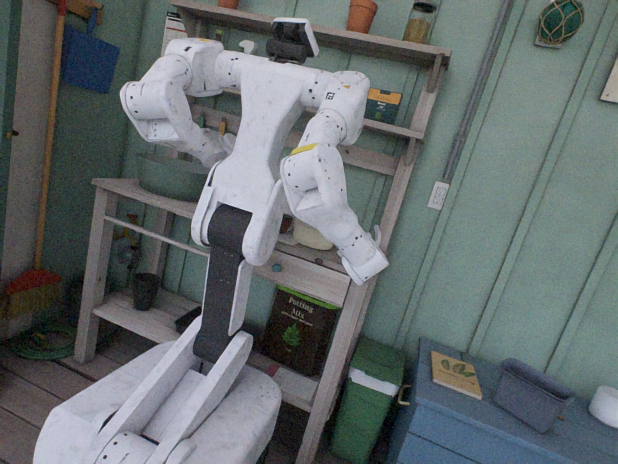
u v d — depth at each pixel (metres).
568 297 1.559
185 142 0.982
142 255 2.185
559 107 1.475
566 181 1.503
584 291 1.528
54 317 2.034
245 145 1.076
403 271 1.747
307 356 1.627
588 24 1.412
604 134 1.445
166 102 0.879
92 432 0.995
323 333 1.591
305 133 0.892
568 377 1.602
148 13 1.952
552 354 1.604
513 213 1.576
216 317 1.206
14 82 1.186
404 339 1.779
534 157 1.524
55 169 1.771
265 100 1.056
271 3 1.754
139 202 2.126
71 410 1.029
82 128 1.835
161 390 1.150
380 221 1.746
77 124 1.804
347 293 1.326
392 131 1.461
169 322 1.759
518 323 1.631
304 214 0.871
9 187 1.587
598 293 1.525
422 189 1.671
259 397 1.275
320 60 1.724
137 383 1.190
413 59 1.514
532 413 1.222
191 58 1.005
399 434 1.435
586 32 1.417
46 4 1.501
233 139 1.245
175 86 0.904
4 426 1.363
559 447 1.161
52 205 1.815
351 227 0.880
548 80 1.474
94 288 1.679
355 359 1.558
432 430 1.246
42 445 1.002
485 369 1.542
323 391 1.409
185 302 1.984
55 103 1.584
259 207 1.058
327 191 0.807
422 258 1.713
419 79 1.611
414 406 1.302
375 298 1.805
